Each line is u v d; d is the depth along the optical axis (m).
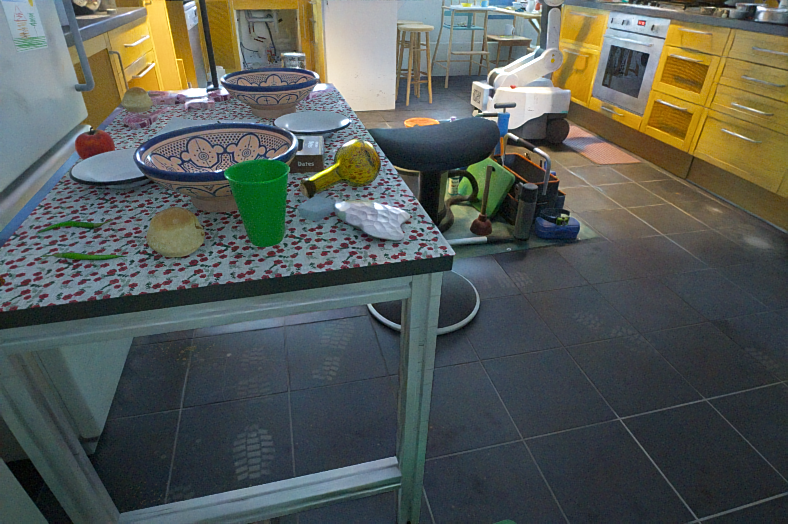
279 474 1.151
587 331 1.631
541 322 1.670
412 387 0.783
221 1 4.188
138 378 1.409
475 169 2.507
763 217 2.398
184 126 1.128
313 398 1.359
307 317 1.672
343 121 1.082
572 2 3.625
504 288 1.845
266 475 1.148
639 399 1.372
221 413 1.306
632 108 3.154
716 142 2.562
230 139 0.837
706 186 2.720
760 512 1.076
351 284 0.639
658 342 1.587
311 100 1.366
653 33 2.896
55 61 1.108
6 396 0.599
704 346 1.572
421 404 0.814
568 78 3.820
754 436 1.260
